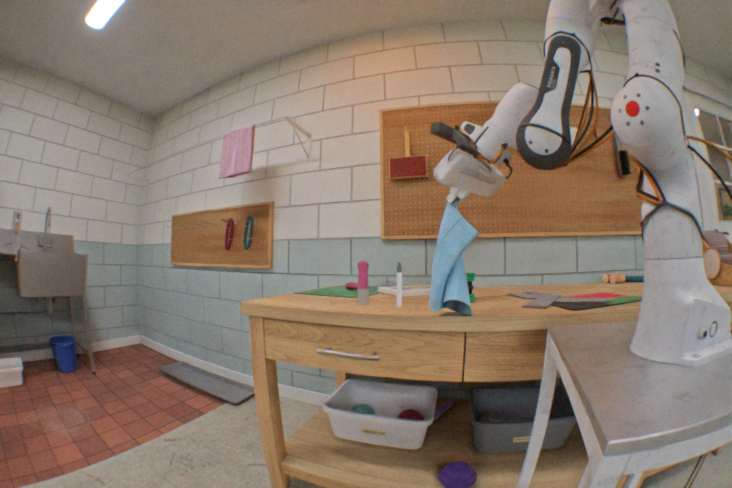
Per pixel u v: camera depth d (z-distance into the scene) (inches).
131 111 79.29
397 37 60.56
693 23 19.28
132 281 85.45
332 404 41.51
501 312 24.98
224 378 67.91
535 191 49.00
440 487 25.84
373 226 59.47
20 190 37.51
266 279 66.80
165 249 81.08
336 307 30.66
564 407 33.06
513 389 40.69
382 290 44.57
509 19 51.38
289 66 69.86
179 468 29.21
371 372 27.50
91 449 22.94
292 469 29.94
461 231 24.06
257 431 46.25
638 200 41.22
